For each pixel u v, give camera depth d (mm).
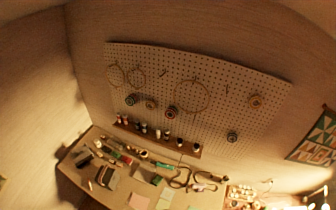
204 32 511
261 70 498
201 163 1058
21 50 488
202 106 690
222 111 660
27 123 656
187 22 511
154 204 836
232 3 393
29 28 481
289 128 572
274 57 439
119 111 993
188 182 984
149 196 883
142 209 794
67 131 1083
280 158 710
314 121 466
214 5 426
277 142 656
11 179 462
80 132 1260
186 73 619
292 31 336
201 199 871
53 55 759
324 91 364
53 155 937
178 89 687
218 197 876
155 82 715
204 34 516
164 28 563
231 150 793
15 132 551
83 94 1147
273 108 529
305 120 497
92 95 1090
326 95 364
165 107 792
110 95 986
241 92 562
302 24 292
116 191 884
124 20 600
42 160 811
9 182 433
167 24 547
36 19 500
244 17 407
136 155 1161
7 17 218
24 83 583
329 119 389
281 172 777
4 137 452
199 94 657
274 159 737
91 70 911
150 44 636
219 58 552
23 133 624
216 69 552
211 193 907
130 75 751
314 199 798
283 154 681
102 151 1153
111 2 554
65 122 1043
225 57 538
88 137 1256
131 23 599
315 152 529
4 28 295
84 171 967
